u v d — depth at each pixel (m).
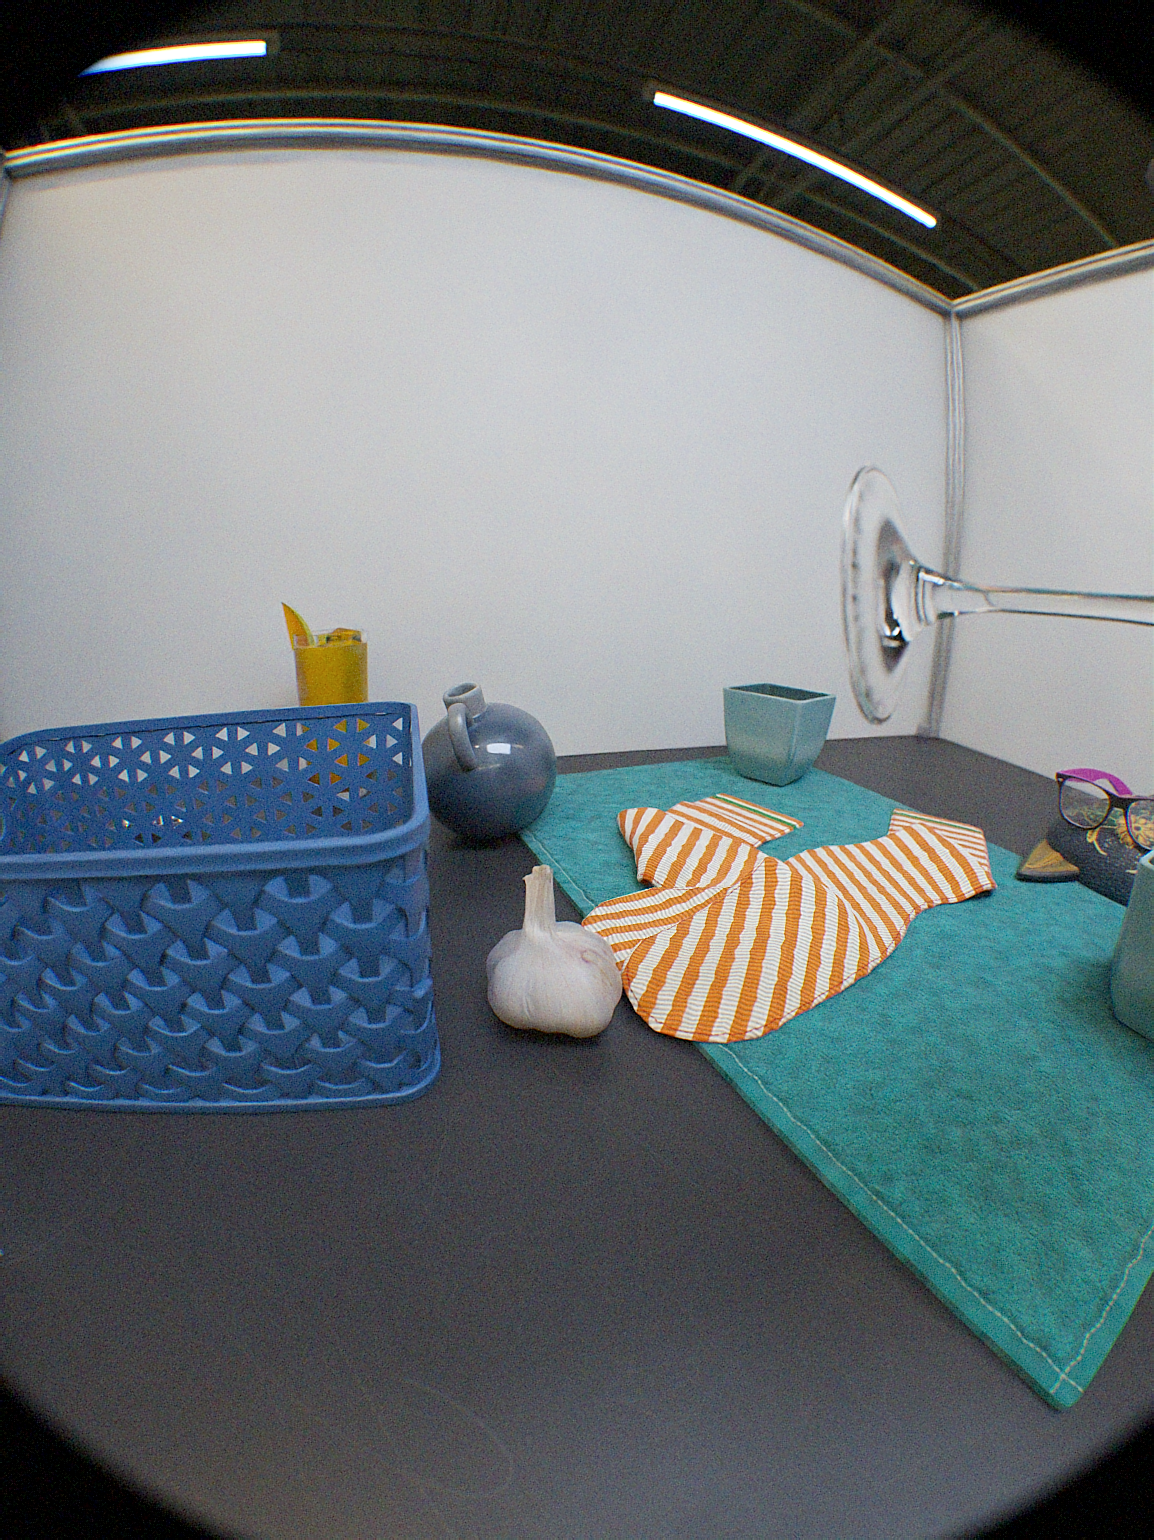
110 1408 0.057
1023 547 0.615
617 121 2.126
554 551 0.560
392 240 0.396
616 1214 0.147
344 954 0.158
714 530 0.608
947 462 0.688
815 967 0.254
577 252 0.456
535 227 0.433
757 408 0.577
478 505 0.520
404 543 0.509
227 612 0.468
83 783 0.270
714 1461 0.072
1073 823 0.353
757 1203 0.149
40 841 0.341
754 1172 0.161
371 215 0.378
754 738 0.530
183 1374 0.073
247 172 0.315
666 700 0.653
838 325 0.571
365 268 0.400
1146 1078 0.160
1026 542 0.609
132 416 0.371
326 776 0.324
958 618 0.746
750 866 0.372
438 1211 0.143
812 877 0.352
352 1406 0.079
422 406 0.470
